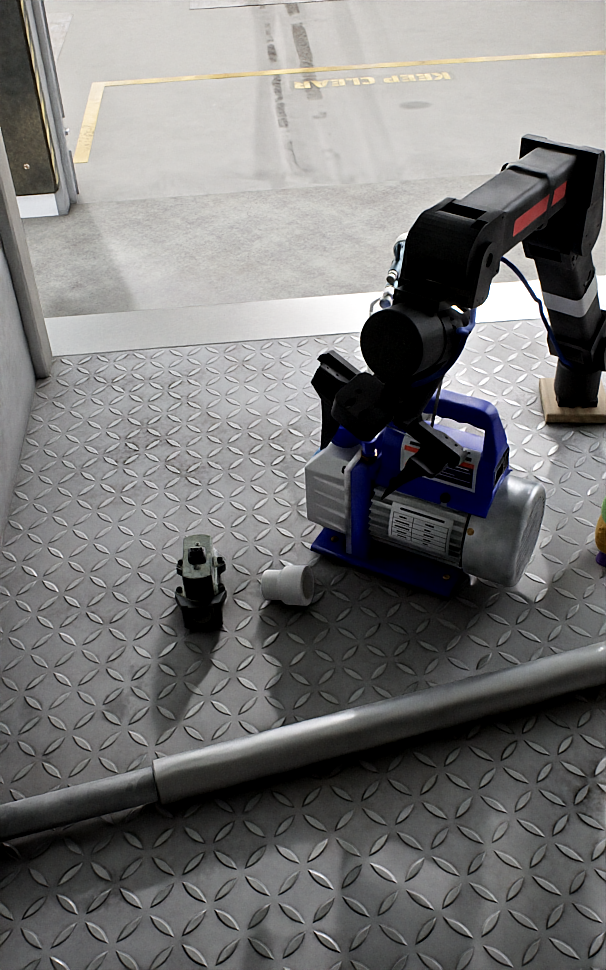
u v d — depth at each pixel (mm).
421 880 874
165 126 4959
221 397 1441
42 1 3864
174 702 1030
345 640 1087
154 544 1212
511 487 1067
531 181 947
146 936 842
